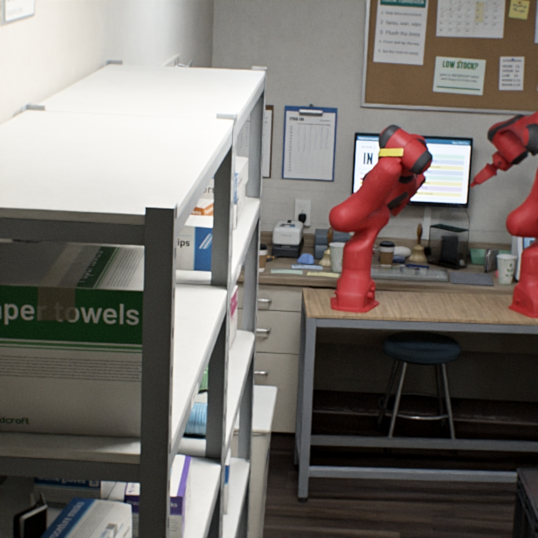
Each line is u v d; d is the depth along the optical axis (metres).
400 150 5.310
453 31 6.190
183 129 2.501
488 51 6.201
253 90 3.124
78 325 1.876
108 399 1.898
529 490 4.651
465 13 6.170
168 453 1.852
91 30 3.376
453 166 6.242
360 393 6.593
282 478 5.812
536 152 5.393
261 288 5.931
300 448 5.528
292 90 6.307
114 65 3.508
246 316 3.663
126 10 3.874
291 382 6.015
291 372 6.005
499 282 5.922
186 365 2.227
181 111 2.730
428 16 6.183
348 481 5.809
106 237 1.791
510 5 6.149
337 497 5.643
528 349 6.371
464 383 6.561
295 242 6.200
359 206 5.409
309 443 5.522
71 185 1.948
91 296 1.867
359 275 5.511
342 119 6.322
